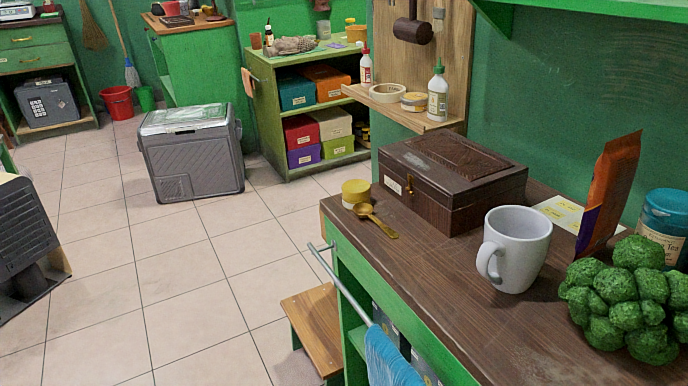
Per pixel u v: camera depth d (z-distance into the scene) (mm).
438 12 937
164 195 2470
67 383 1497
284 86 2463
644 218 626
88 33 3644
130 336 1662
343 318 1023
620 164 581
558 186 848
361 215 792
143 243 2183
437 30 957
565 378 500
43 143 3430
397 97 1145
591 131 754
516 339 551
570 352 530
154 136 2307
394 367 601
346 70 3037
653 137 666
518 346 542
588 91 739
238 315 1723
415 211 808
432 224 770
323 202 863
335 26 2880
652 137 667
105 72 3892
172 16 2751
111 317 1755
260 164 2876
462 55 966
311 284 1851
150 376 1502
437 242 731
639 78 661
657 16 498
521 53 840
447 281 649
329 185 2578
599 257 674
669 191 632
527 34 817
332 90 2555
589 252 675
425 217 783
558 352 531
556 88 793
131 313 1767
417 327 635
